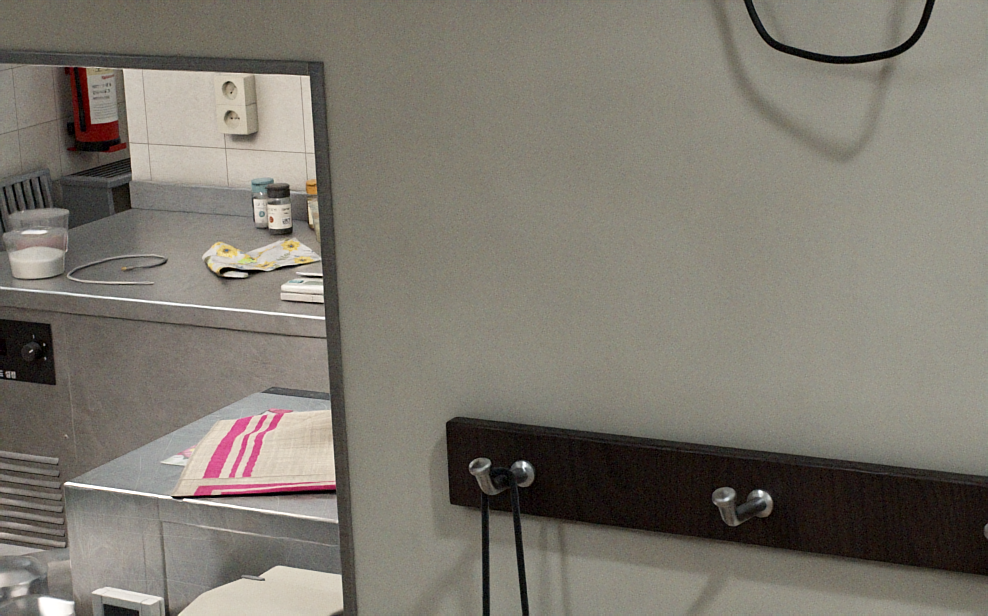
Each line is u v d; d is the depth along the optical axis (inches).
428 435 77.47
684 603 74.42
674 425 73.15
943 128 67.01
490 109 73.63
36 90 315.17
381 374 77.78
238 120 199.76
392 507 78.79
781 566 72.54
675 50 70.27
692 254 71.53
